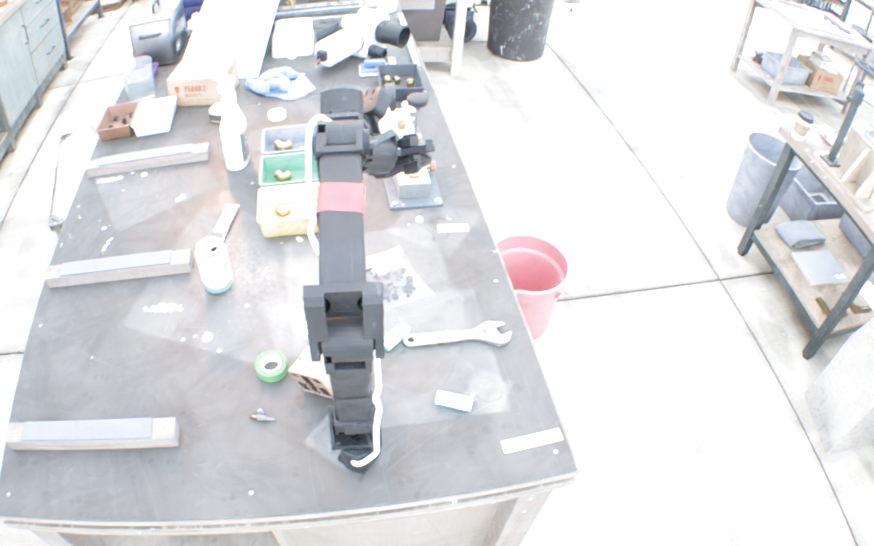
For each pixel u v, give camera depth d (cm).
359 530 116.2
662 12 546.3
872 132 238.0
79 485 85.0
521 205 293.8
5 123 290.3
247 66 186.7
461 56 377.2
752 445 204.2
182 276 121.8
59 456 88.1
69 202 221.8
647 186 315.9
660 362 231.3
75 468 87.2
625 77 413.4
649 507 186.2
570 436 205.6
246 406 101.6
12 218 262.2
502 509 117.7
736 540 176.0
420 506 94.9
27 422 87.8
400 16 225.7
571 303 250.6
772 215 295.4
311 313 62.1
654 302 254.6
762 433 208.2
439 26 368.5
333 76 187.8
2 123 288.8
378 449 89.7
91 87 364.4
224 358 108.3
